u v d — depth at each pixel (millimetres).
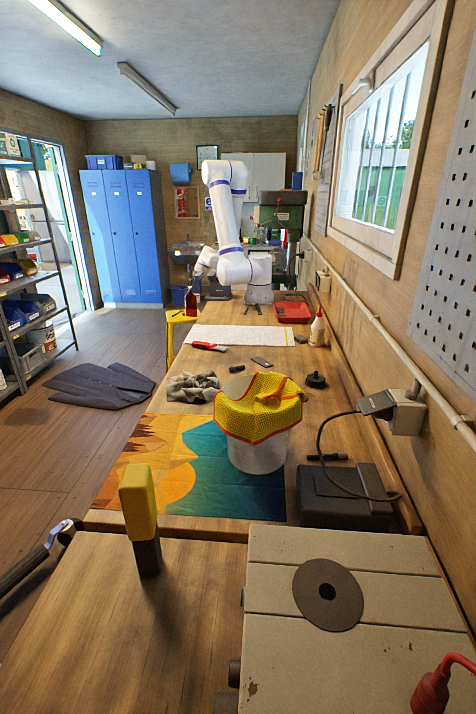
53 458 2177
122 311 4903
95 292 4941
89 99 3474
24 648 532
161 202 4732
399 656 358
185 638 544
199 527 725
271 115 4249
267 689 335
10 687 490
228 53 2359
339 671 347
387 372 902
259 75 2804
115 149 4574
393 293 877
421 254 725
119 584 620
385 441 900
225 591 608
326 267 1761
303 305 2056
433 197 680
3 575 1388
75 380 3050
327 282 1717
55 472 2067
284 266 3200
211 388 1169
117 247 4633
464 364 528
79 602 592
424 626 382
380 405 700
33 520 1763
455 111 608
